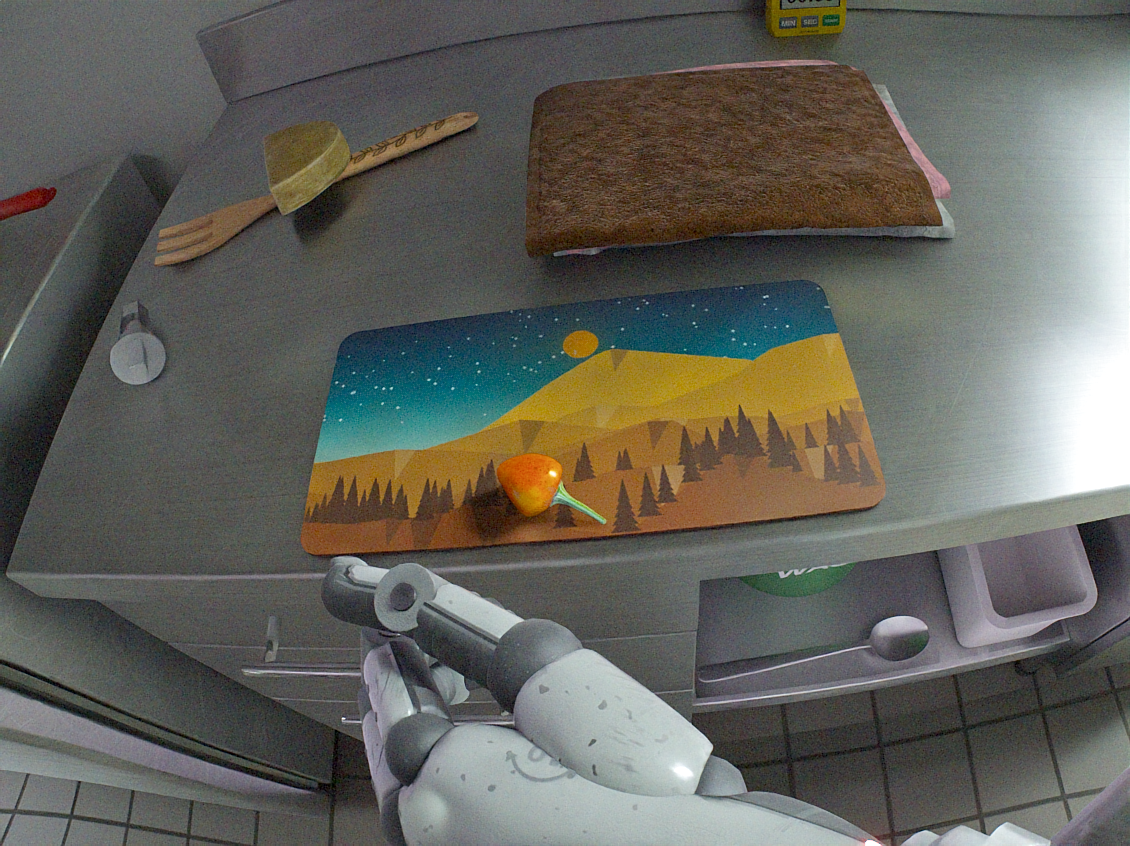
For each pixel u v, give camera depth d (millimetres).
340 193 538
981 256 403
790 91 493
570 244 426
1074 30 584
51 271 580
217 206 567
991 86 524
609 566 331
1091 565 779
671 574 342
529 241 430
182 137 752
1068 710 951
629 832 90
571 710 107
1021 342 360
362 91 647
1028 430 328
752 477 335
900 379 359
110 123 716
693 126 477
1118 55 546
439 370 404
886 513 316
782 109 479
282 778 913
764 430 349
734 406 360
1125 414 321
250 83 687
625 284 428
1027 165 453
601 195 442
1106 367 341
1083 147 461
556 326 410
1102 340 352
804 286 402
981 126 487
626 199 436
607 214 430
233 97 698
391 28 653
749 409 358
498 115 570
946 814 905
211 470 391
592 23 663
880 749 993
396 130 584
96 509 387
